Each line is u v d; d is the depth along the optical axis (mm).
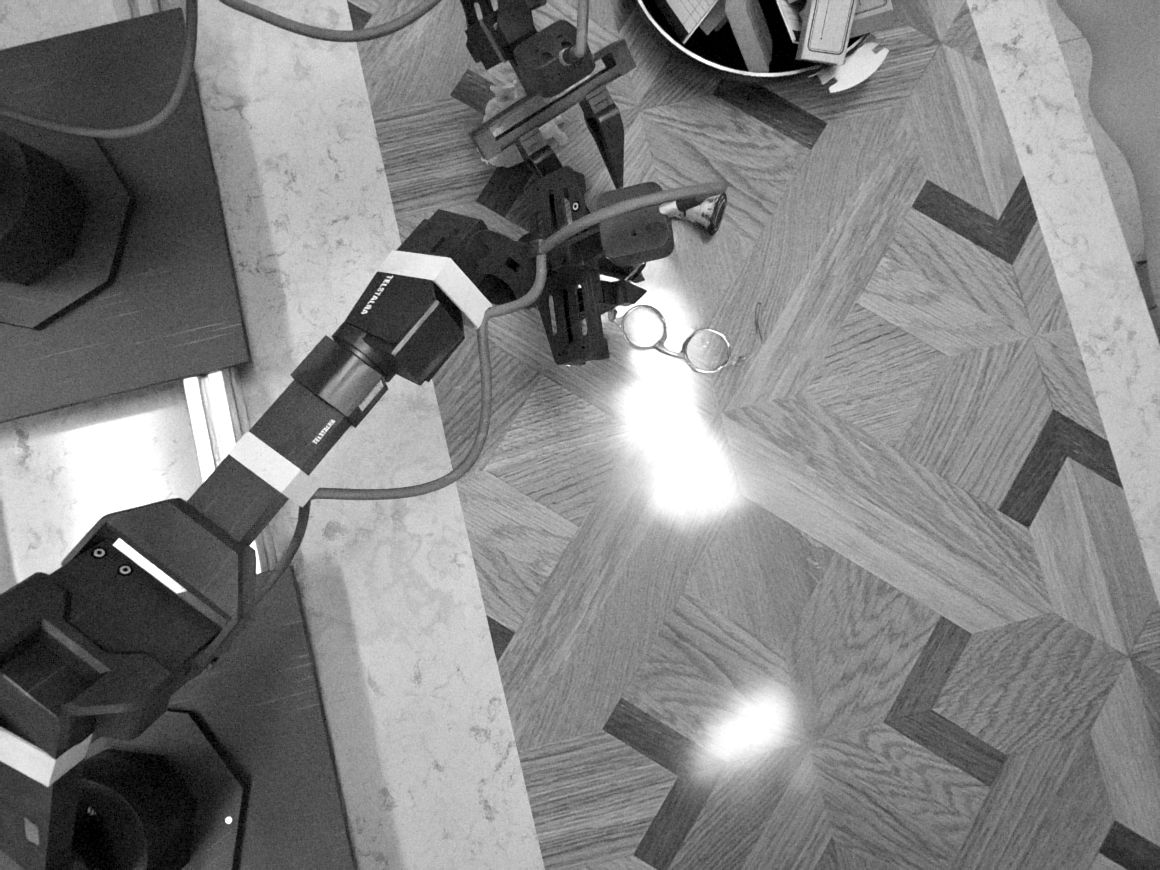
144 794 636
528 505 770
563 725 747
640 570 763
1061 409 783
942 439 779
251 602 455
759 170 808
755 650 756
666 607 760
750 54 760
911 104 817
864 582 763
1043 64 824
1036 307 794
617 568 764
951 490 774
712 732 747
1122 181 1648
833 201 805
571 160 808
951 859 736
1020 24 829
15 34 821
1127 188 1647
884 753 746
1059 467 777
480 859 735
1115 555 768
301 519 527
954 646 757
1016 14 830
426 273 483
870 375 786
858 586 763
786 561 765
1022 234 803
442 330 479
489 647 756
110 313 742
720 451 776
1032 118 817
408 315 467
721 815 739
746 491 772
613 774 743
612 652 755
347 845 691
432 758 744
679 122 813
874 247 800
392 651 755
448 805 740
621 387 783
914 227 803
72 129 606
